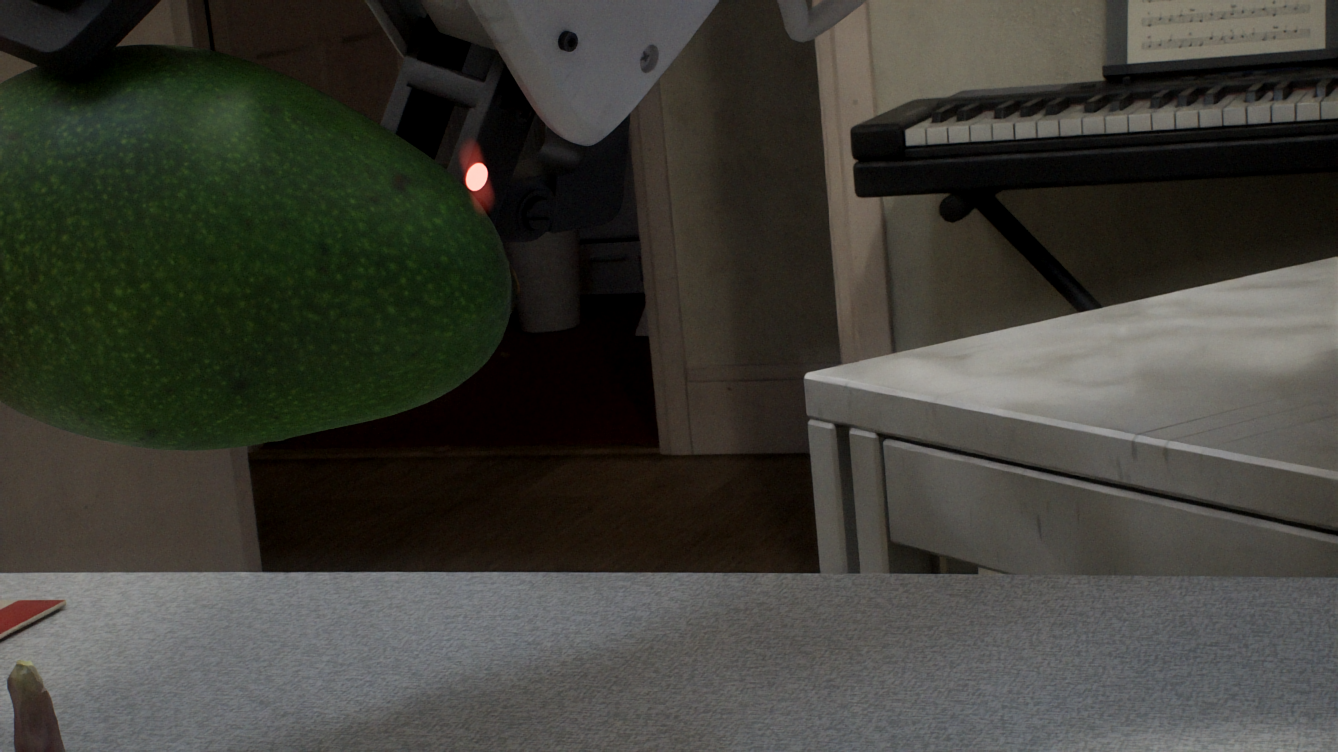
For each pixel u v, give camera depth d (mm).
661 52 478
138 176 393
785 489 4390
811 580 561
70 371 401
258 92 408
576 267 6274
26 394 410
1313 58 2706
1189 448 697
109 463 3159
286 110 407
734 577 570
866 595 545
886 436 825
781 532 4100
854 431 833
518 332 6312
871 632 518
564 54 458
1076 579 543
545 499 4490
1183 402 751
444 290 406
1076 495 744
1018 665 488
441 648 537
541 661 520
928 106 2784
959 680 482
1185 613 512
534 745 469
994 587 542
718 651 515
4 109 404
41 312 395
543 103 462
